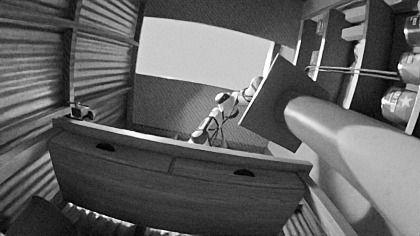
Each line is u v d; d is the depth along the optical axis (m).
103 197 0.676
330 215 0.485
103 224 0.830
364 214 0.674
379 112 0.718
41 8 0.509
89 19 0.950
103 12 1.087
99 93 1.409
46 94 0.751
